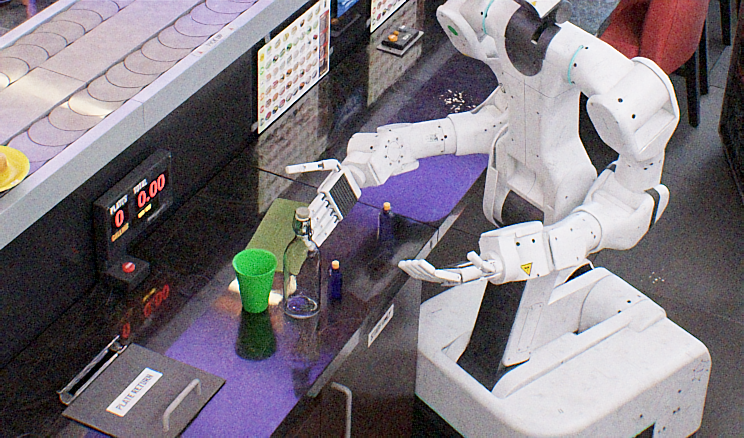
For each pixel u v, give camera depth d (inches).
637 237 111.60
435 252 162.58
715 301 157.62
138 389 100.52
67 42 117.04
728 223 170.43
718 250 165.71
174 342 105.24
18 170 99.66
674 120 107.66
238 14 122.72
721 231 168.96
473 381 122.95
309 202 121.26
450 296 132.64
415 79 139.84
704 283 160.27
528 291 120.36
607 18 153.28
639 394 123.82
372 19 146.71
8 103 108.27
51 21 119.95
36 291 104.06
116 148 107.53
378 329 114.71
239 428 98.07
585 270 140.21
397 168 116.95
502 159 118.64
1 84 110.87
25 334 104.18
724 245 166.61
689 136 186.79
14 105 108.08
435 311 130.67
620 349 127.51
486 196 121.15
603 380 123.91
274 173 124.72
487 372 123.69
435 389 126.54
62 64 113.65
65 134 105.32
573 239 104.19
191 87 115.51
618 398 122.32
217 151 124.09
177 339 105.54
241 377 102.42
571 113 113.77
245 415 99.17
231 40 119.63
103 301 108.79
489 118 121.19
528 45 109.44
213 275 112.17
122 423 97.63
